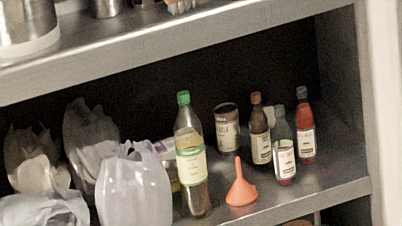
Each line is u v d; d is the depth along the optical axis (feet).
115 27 9.933
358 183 10.866
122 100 11.973
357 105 11.472
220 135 11.750
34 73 9.643
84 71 9.755
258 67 12.298
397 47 3.276
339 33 11.625
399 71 3.277
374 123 3.552
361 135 11.511
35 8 9.682
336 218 12.807
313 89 12.527
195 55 12.077
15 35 9.679
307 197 10.754
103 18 10.187
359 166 11.076
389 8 3.284
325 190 10.789
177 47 9.928
